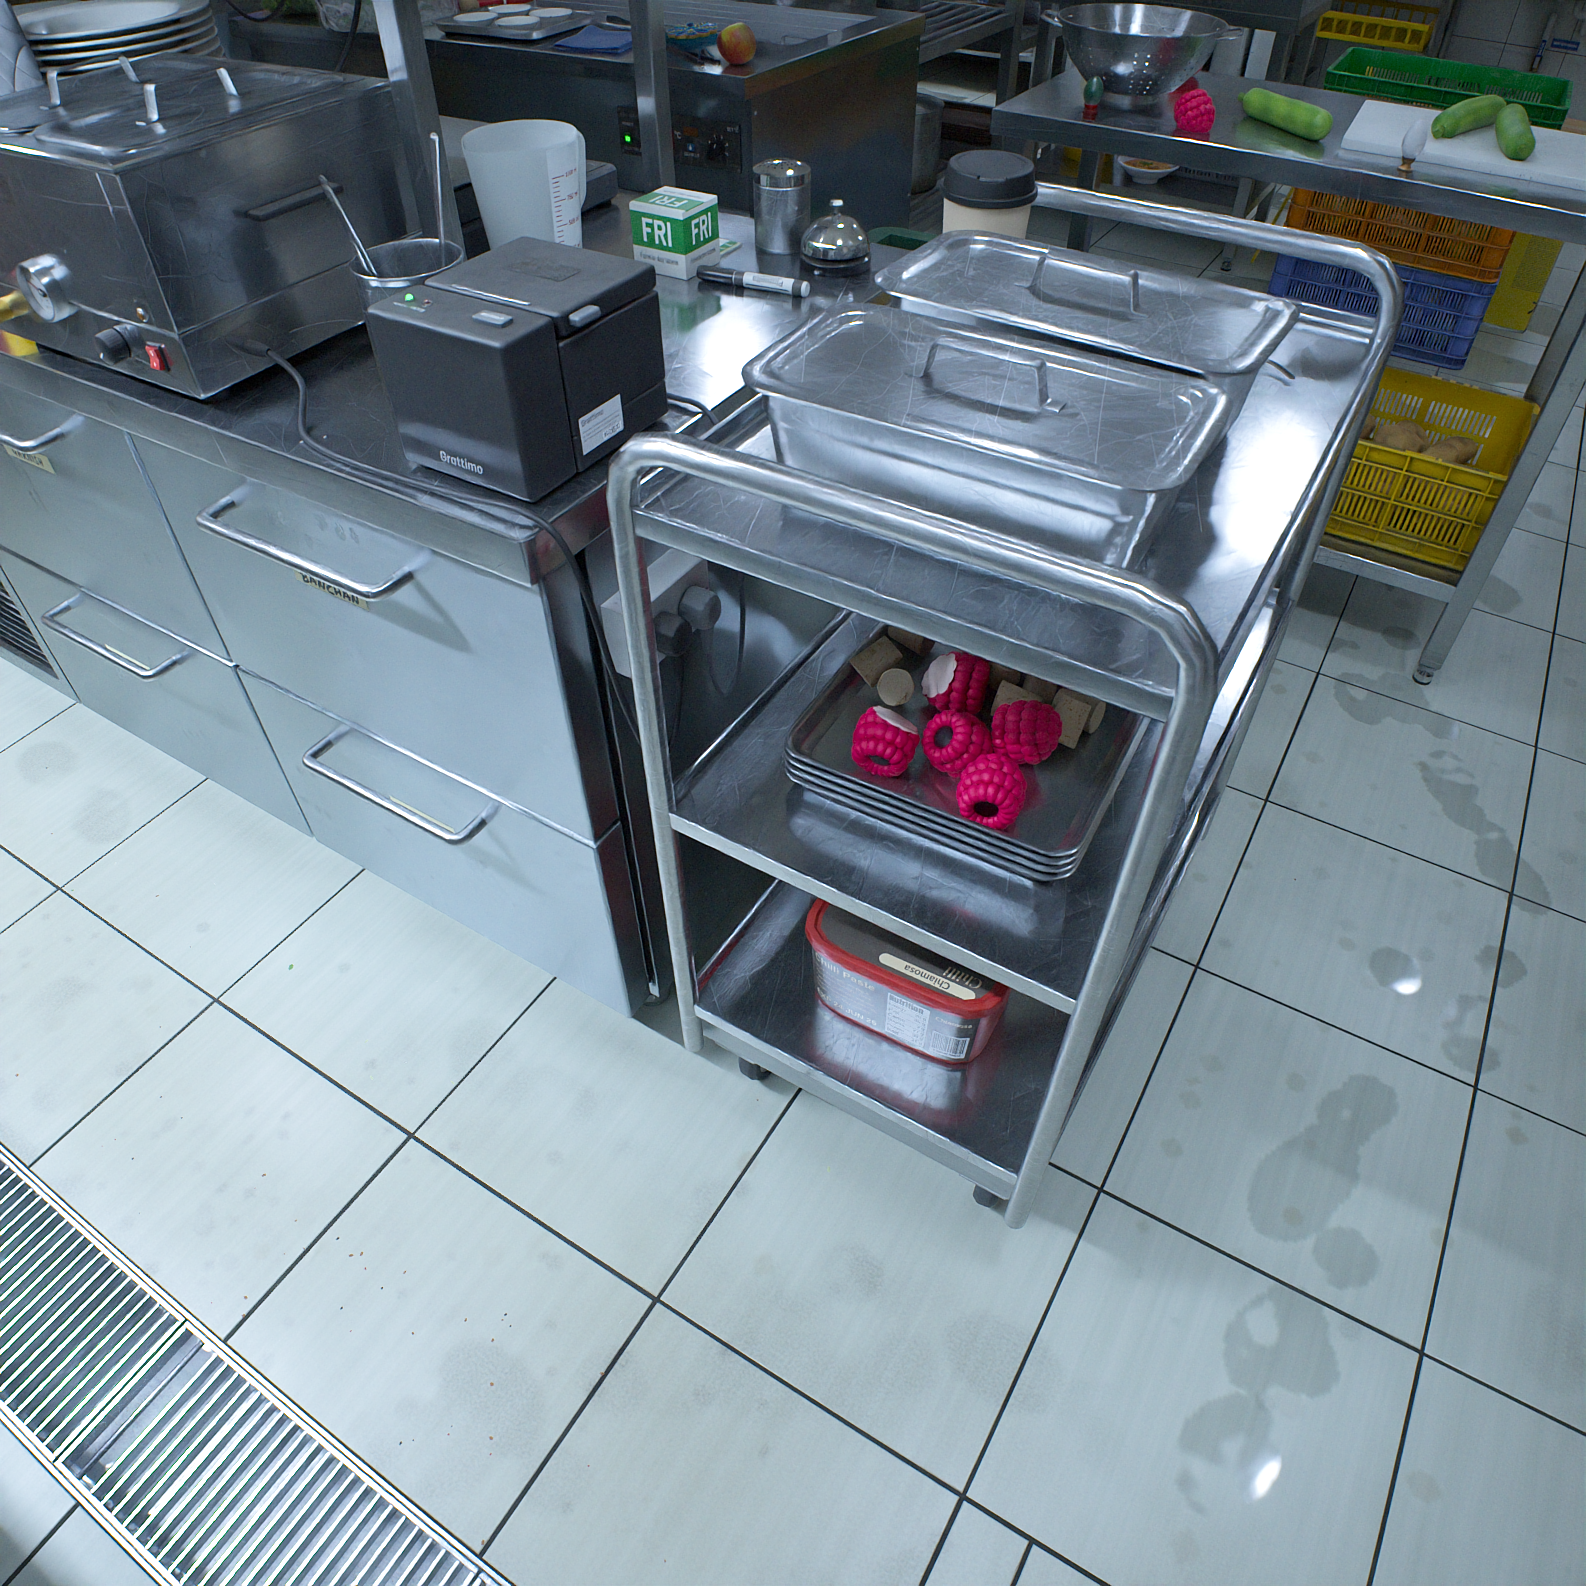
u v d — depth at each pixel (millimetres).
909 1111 1197
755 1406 1184
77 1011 1541
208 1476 1129
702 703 1224
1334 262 1039
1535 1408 1168
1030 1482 1129
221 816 1814
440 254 1005
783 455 804
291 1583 1062
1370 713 1990
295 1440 1254
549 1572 1072
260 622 1243
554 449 879
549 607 931
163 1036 1514
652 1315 1253
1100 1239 1314
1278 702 2011
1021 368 786
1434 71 2904
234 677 1384
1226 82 1948
